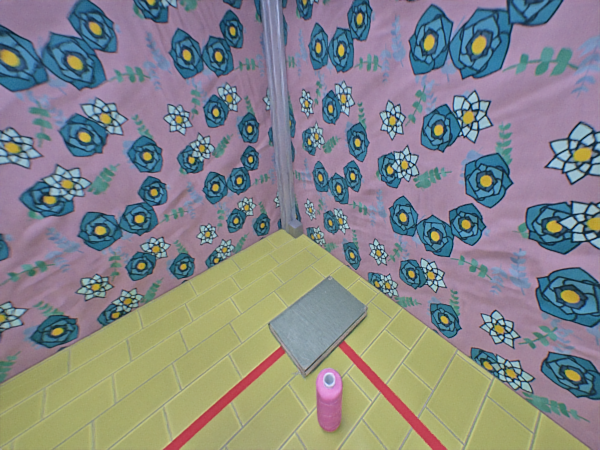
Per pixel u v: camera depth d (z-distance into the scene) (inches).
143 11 18.53
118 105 19.18
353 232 25.82
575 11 10.80
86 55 17.36
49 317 20.57
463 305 18.72
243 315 23.81
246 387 18.69
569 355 14.69
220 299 25.45
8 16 15.06
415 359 19.83
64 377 20.05
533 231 14.05
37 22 15.74
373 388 18.30
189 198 24.99
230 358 20.52
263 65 25.80
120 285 23.22
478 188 15.48
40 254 19.00
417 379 18.66
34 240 18.56
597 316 13.25
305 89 24.73
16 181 17.13
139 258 23.58
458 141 15.53
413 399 17.63
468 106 14.55
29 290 19.27
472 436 15.94
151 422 17.24
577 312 13.78
